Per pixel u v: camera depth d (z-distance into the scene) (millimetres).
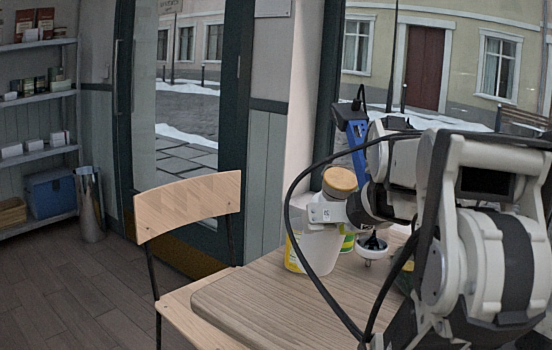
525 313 175
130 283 1994
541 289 174
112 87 2122
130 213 2327
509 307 176
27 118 2249
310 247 649
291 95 1384
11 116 2133
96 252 2260
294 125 1451
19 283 1805
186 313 1109
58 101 2419
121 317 1711
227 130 1611
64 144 2320
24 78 2037
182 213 1197
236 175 1292
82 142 2590
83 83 2390
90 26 2201
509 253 178
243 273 830
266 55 1390
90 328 1594
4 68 1967
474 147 200
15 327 1466
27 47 1809
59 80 2224
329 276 841
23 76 2116
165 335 1639
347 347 624
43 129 2385
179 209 1182
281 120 1423
